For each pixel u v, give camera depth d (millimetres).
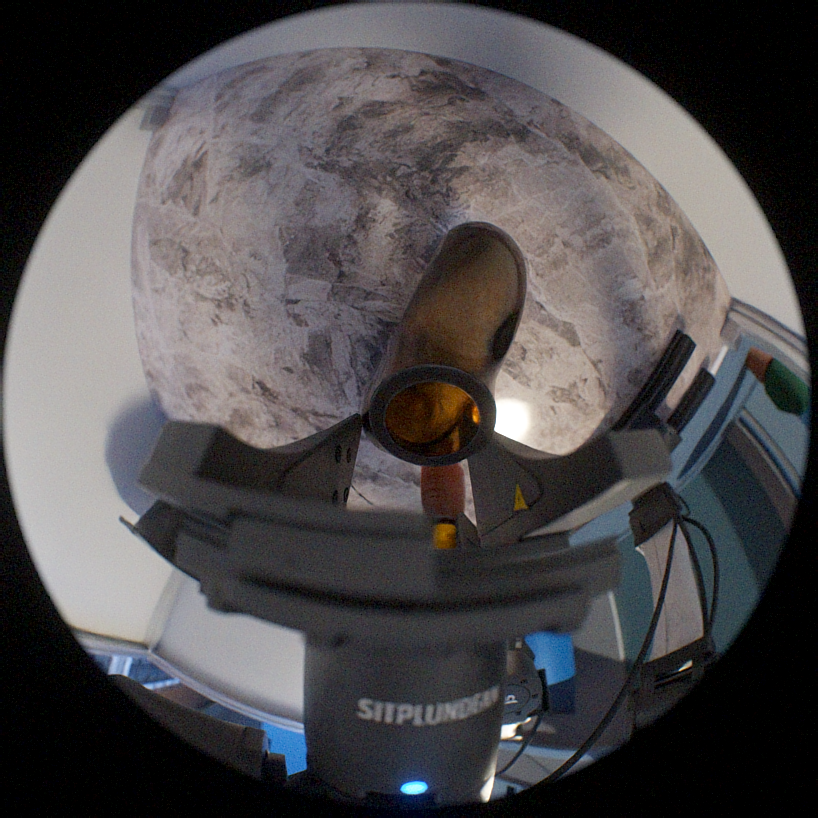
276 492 59
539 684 86
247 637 471
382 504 463
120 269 193
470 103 116
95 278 144
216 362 317
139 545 342
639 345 234
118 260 179
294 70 78
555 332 249
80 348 157
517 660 119
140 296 250
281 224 207
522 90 91
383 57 77
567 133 113
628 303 209
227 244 217
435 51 66
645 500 243
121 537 276
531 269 215
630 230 159
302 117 129
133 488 344
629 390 272
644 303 202
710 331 183
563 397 294
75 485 156
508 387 296
